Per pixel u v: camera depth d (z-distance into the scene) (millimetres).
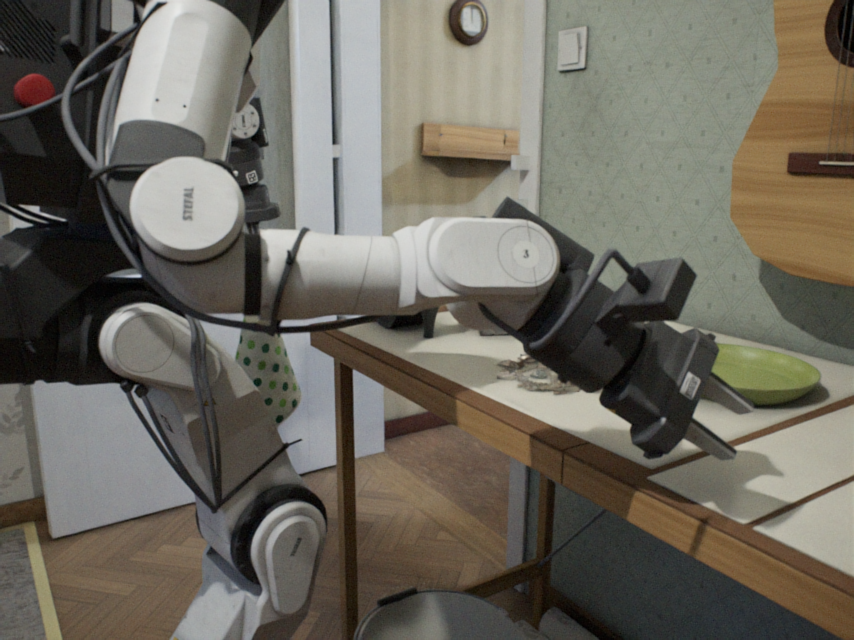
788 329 1180
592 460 743
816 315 1138
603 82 1445
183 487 2288
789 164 1007
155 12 582
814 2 959
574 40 1473
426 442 2814
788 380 979
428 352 1124
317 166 2337
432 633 1444
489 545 2093
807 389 890
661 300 513
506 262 581
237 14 603
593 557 1639
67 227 891
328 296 570
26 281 741
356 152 2430
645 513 682
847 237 960
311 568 1002
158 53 565
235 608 995
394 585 1899
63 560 1996
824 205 981
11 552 2028
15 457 2147
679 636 1453
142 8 692
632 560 1538
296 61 2224
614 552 1580
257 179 1432
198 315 569
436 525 2202
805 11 970
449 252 570
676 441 620
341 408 1286
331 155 2357
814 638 1204
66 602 1812
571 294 608
